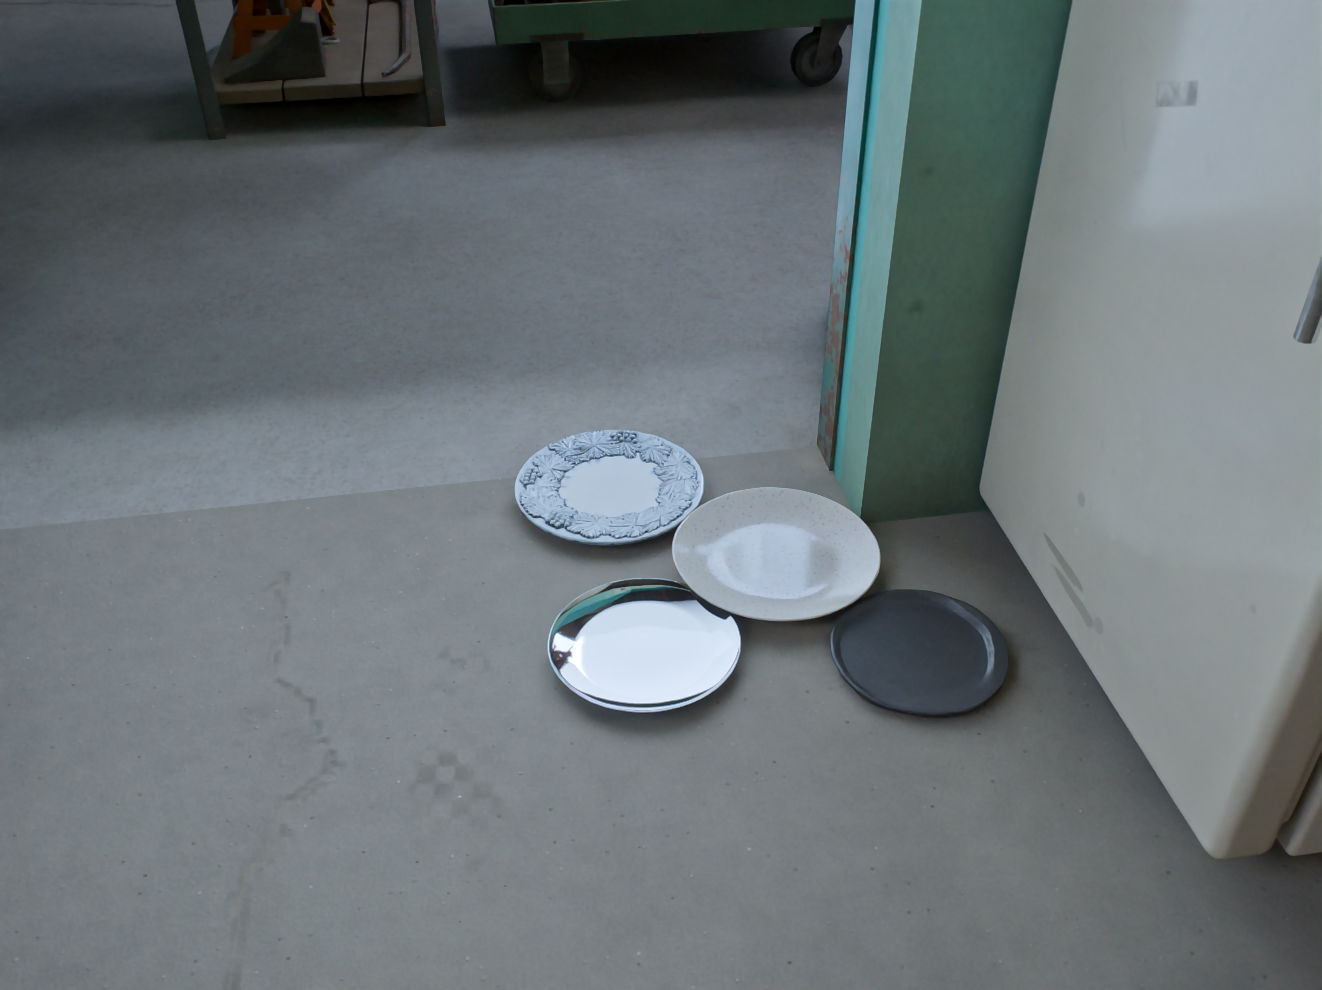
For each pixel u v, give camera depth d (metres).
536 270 1.781
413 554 1.263
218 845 0.975
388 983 0.879
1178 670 0.919
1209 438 0.848
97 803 1.010
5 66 2.519
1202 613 0.879
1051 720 1.076
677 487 1.329
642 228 1.894
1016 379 1.147
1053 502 1.097
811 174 2.060
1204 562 0.870
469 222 1.914
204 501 1.338
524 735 1.065
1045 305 1.072
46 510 1.326
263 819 0.995
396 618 1.186
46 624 1.182
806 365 1.562
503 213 1.940
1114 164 0.935
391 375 1.548
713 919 0.919
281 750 1.053
